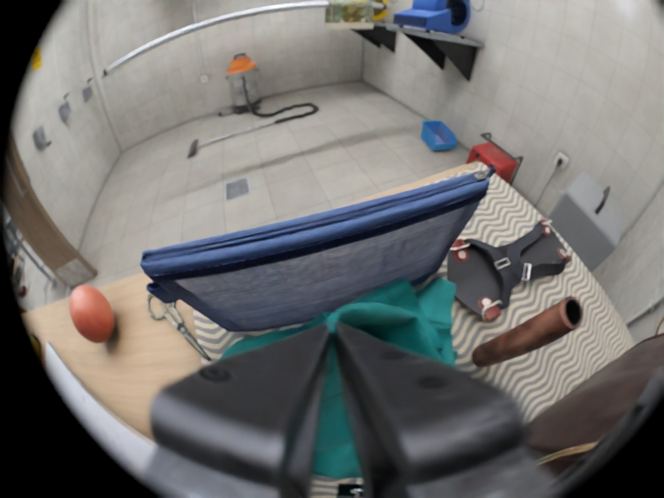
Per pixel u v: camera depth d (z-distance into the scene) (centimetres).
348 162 171.7
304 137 196.8
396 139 198.6
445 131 193.9
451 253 24.1
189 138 203.2
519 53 112.6
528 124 130.8
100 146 141.4
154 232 115.0
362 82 318.5
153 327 15.8
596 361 12.4
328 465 8.9
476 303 20.1
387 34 214.8
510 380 14.5
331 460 9.3
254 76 218.5
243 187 148.8
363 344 5.7
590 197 62.7
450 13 122.7
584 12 52.6
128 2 80.4
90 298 10.4
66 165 77.7
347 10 125.7
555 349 15.6
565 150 109.6
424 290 21.7
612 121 70.3
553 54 89.9
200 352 15.4
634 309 26.8
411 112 243.9
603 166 85.1
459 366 16.5
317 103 254.0
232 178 155.9
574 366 13.2
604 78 64.5
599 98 73.5
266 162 170.0
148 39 135.5
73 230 82.7
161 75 176.8
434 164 174.8
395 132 207.8
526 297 20.9
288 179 156.3
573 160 105.7
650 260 31.8
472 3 121.9
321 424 8.9
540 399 11.9
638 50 32.0
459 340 18.4
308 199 143.4
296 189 149.4
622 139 67.1
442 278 21.4
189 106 225.4
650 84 34.5
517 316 19.5
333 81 306.2
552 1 67.6
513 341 11.5
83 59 71.8
